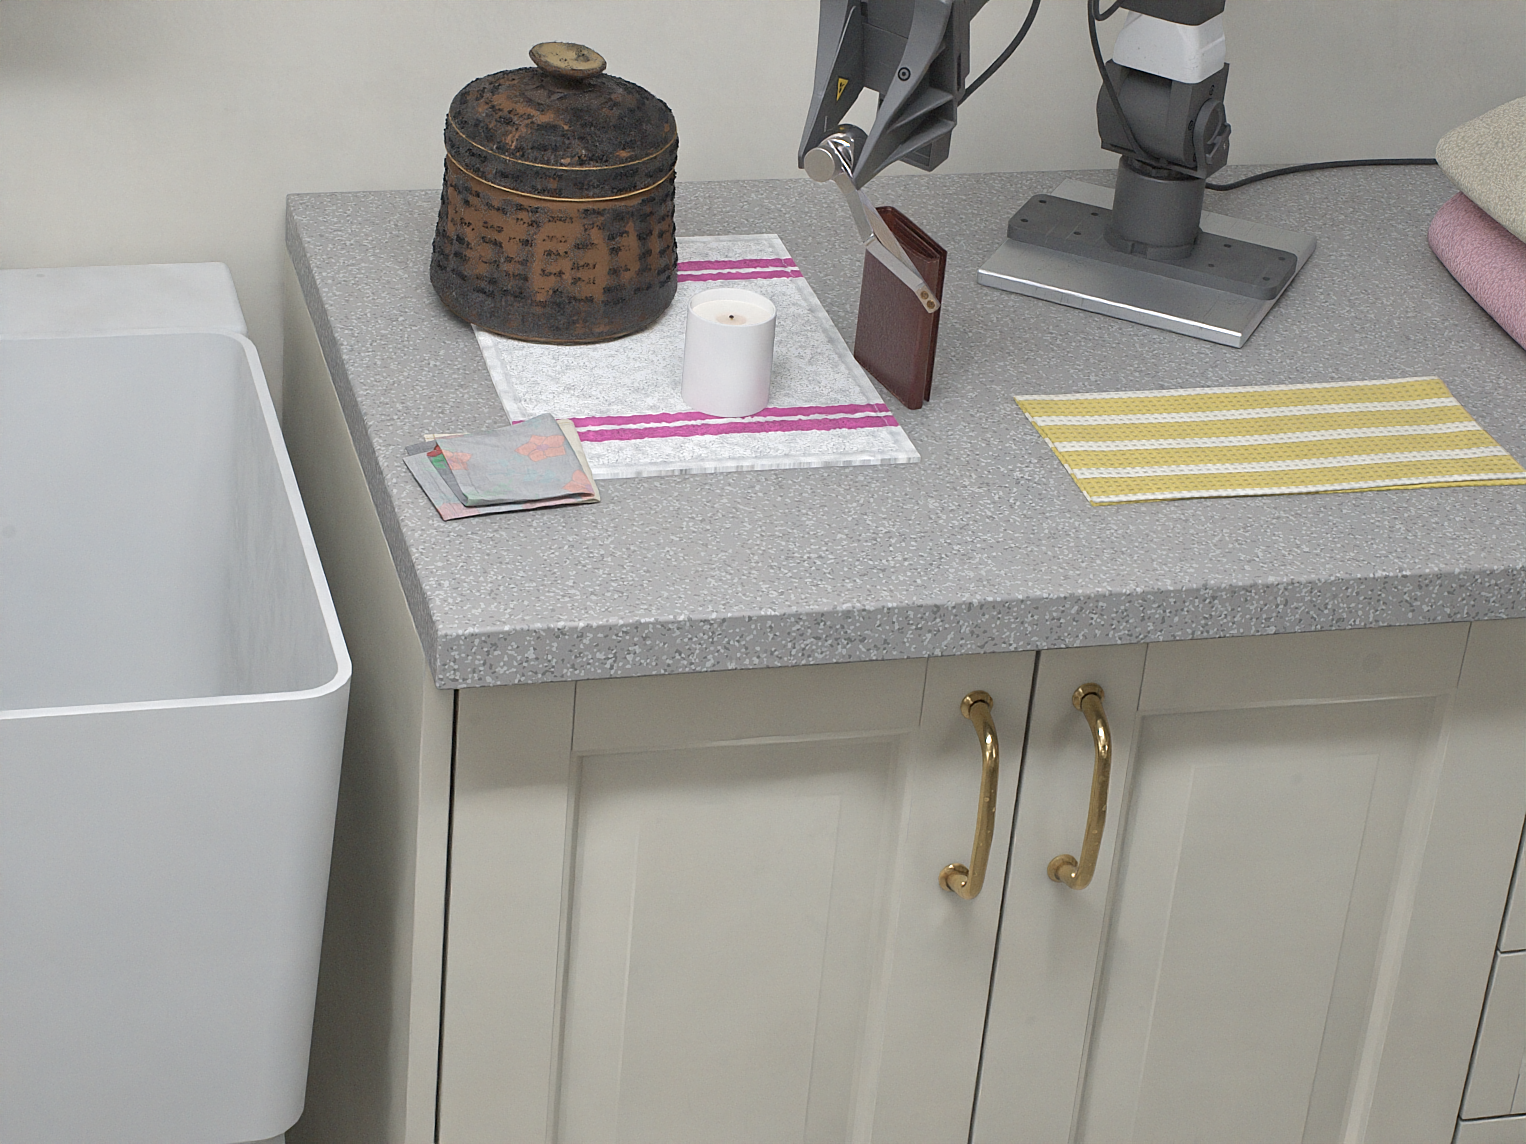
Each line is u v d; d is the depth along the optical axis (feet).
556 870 6.949
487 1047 7.128
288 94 8.081
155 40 7.936
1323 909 7.513
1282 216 8.477
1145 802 7.268
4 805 6.492
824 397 7.392
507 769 6.799
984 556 6.863
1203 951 7.487
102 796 6.535
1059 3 8.460
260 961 6.844
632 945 7.095
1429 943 7.634
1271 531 7.047
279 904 6.778
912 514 6.993
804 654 6.678
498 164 7.336
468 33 8.117
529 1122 7.253
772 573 6.738
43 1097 6.899
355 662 7.491
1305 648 7.142
